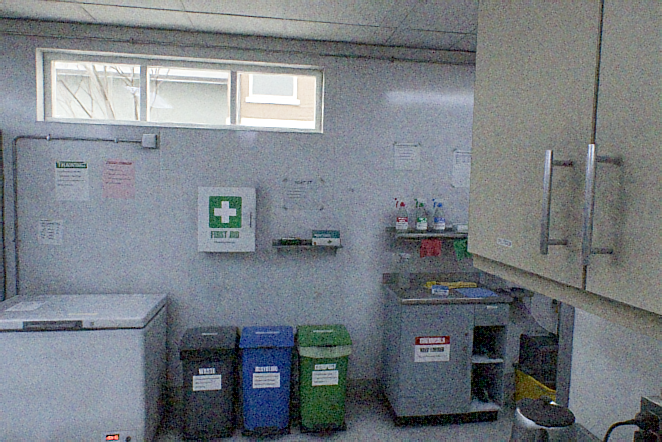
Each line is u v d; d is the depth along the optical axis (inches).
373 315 129.04
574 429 36.16
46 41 111.27
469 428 115.44
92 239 116.25
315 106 125.80
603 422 41.71
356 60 122.99
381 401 128.99
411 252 129.36
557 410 37.35
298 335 113.01
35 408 93.50
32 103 111.82
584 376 44.29
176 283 120.20
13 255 113.73
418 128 126.98
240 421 116.21
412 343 111.85
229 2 97.14
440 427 115.60
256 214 122.01
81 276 116.51
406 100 125.88
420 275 129.53
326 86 122.29
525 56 32.32
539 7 30.70
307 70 124.70
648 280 21.57
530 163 31.51
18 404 92.94
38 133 112.52
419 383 112.91
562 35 28.22
